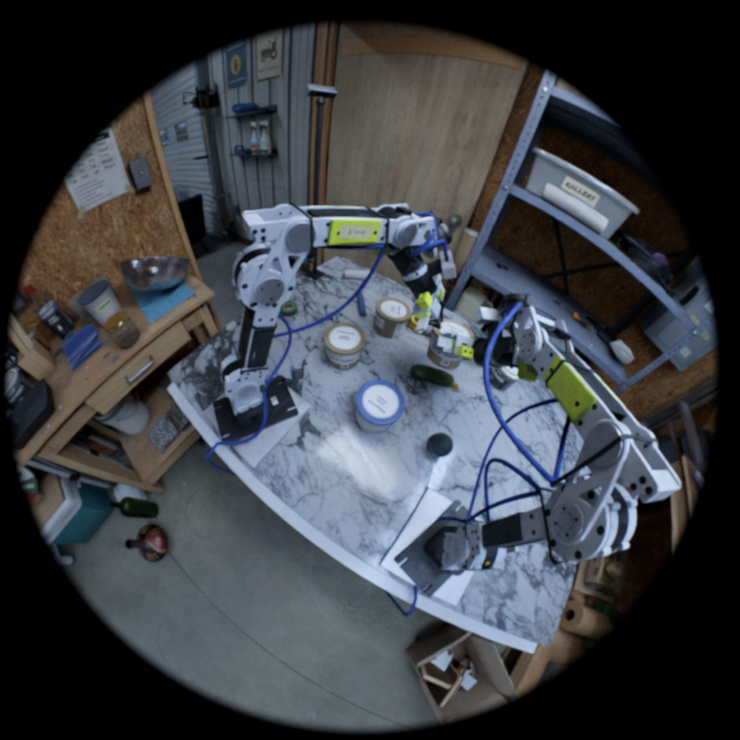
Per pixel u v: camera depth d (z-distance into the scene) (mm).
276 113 1022
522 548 440
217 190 1863
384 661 636
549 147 542
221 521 930
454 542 337
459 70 442
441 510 482
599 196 398
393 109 702
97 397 458
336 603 798
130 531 760
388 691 535
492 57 344
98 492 749
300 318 775
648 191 379
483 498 516
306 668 581
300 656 616
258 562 856
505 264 925
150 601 594
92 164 308
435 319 475
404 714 452
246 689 459
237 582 778
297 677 546
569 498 161
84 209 374
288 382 635
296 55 644
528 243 903
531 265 965
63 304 465
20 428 280
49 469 461
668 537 506
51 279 385
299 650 634
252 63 740
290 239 247
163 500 908
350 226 280
